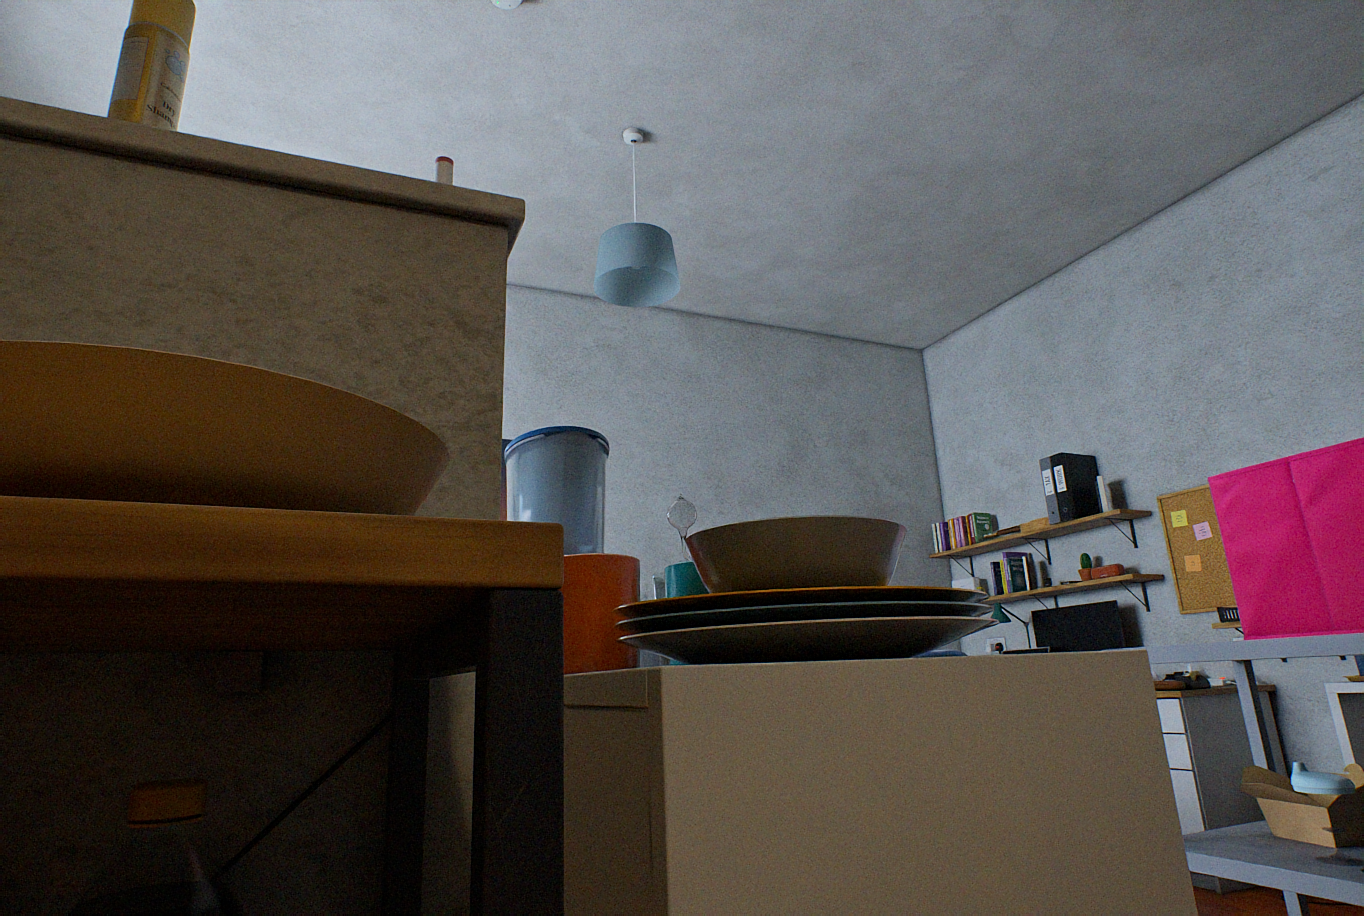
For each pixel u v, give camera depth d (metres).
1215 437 3.664
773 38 2.838
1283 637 1.230
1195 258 3.819
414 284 0.618
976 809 0.384
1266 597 1.257
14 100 0.528
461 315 0.626
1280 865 1.168
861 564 0.482
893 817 0.365
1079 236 4.215
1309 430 3.301
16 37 2.694
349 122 3.170
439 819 0.522
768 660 0.464
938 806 0.376
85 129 0.541
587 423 4.461
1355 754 2.745
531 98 3.086
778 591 0.422
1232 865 1.212
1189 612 3.697
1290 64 3.038
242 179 0.587
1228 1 2.737
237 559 0.200
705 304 4.842
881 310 5.003
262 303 0.568
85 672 0.468
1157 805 0.430
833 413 5.168
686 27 2.776
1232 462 3.584
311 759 0.502
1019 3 2.718
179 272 0.551
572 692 0.458
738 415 4.873
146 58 0.634
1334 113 3.306
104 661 0.473
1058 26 2.821
